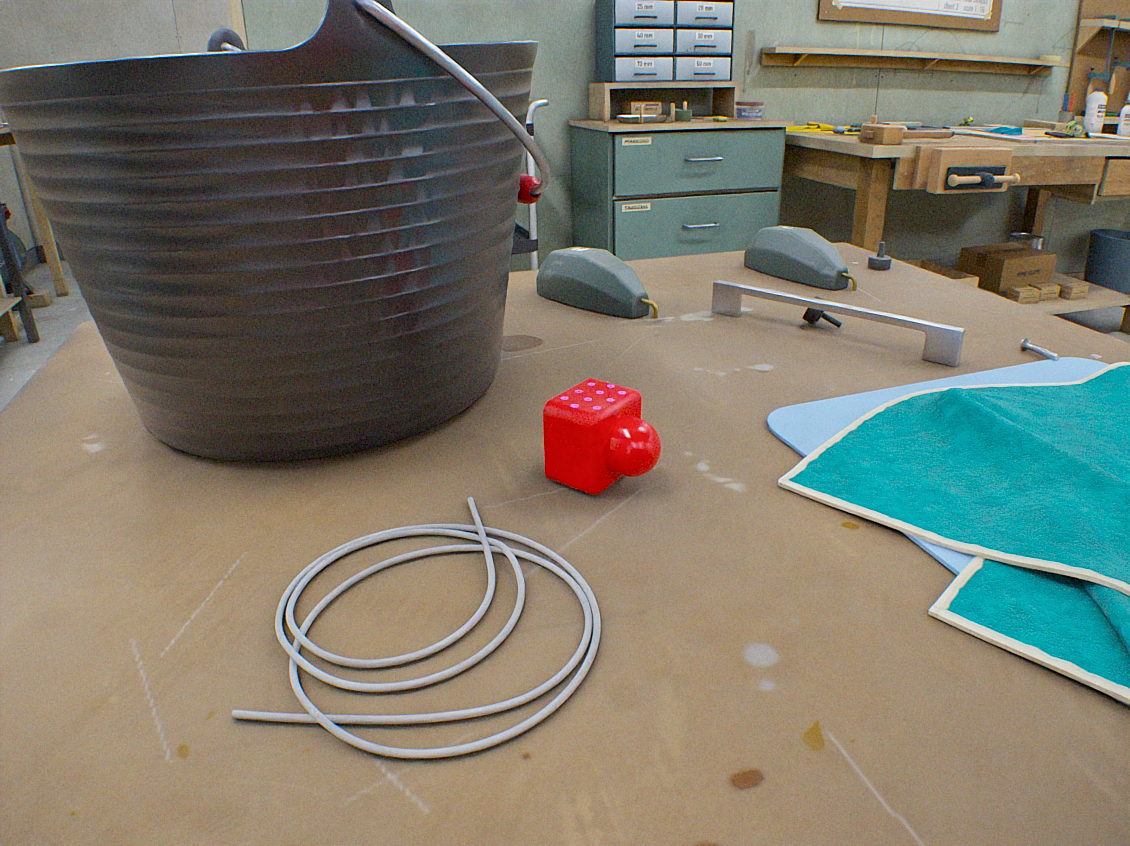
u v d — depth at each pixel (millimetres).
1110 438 420
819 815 220
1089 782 221
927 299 712
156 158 324
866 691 265
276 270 361
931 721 250
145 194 334
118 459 446
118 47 4489
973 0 2916
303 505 394
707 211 2529
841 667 277
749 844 212
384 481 415
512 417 487
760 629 298
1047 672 267
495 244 447
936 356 556
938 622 297
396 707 265
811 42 2812
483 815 224
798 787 230
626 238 2483
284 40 2292
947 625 295
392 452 447
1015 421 448
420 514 384
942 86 3060
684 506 385
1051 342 598
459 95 367
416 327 416
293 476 422
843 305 598
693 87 2570
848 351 584
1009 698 257
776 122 2454
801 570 333
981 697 259
